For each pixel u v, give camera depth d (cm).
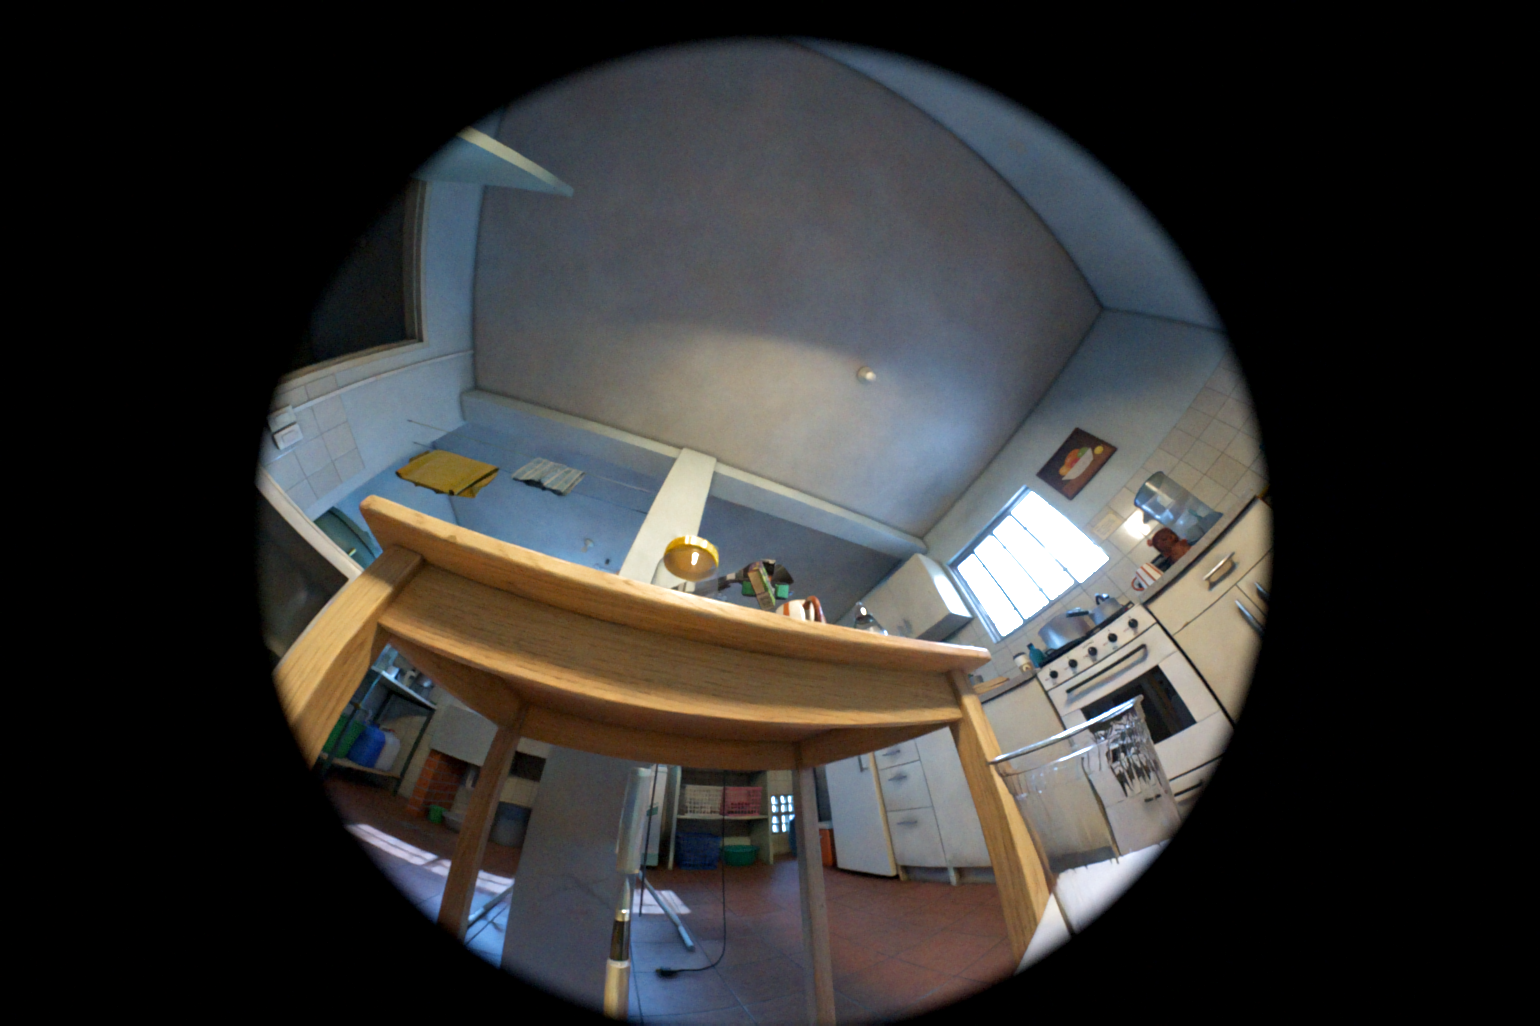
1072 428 134.3
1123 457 102.4
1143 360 87.4
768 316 135.6
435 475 101.2
